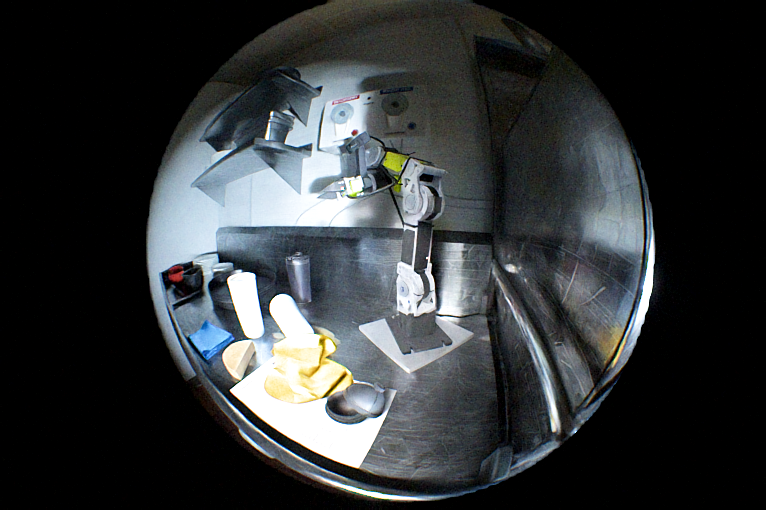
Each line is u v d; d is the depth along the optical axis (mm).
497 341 493
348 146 572
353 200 832
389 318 602
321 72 766
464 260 691
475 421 243
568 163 172
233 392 216
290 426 202
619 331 62
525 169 352
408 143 689
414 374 393
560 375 104
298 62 785
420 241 489
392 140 655
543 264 271
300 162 849
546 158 239
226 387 217
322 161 841
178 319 324
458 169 712
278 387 282
